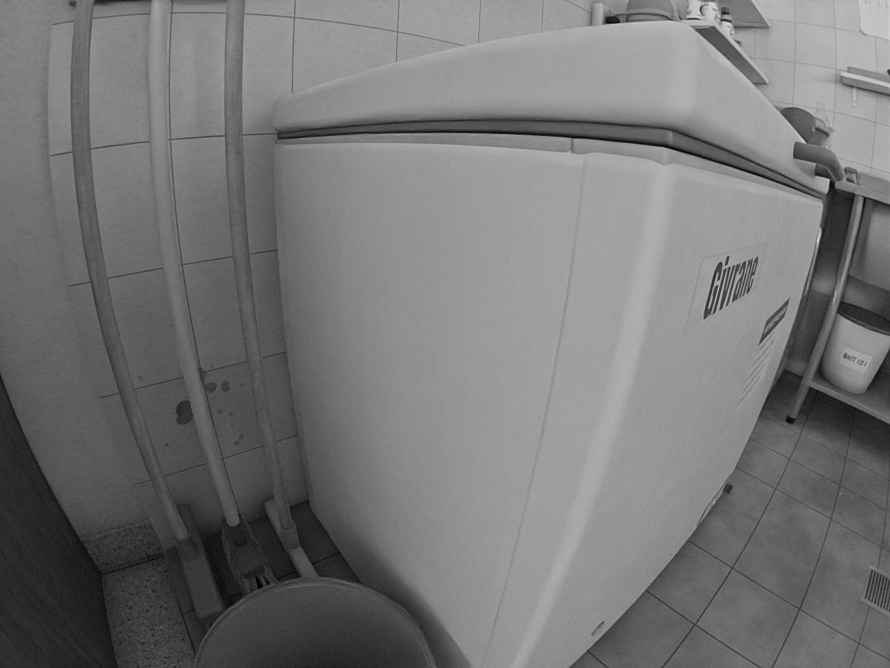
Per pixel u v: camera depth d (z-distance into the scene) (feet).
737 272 0.954
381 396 1.477
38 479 1.706
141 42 1.516
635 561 1.500
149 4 1.452
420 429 1.304
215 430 2.484
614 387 0.721
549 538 0.922
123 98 1.576
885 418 3.155
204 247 2.103
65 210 1.584
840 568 2.228
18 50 1.145
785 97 4.564
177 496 2.439
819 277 4.831
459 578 1.321
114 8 1.354
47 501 1.730
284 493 2.329
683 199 0.614
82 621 1.482
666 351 0.777
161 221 1.494
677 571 2.542
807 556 2.437
